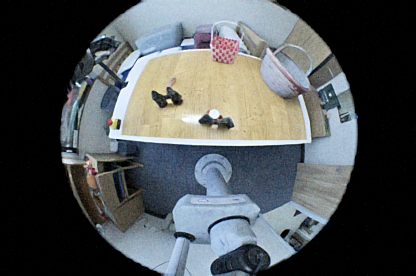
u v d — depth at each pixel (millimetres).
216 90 401
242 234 111
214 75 417
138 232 347
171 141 362
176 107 384
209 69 424
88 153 333
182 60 438
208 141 365
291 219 827
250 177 1066
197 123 375
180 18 441
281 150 1127
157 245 276
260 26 460
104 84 535
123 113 379
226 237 115
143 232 394
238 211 196
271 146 1135
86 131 351
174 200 991
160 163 1072
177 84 404
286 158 1108
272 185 1040
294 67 308
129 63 630
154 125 370
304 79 275
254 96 403
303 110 412
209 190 471
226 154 1110
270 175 1067
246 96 401
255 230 585
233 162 1096
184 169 1071
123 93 402
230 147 1124
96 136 553
